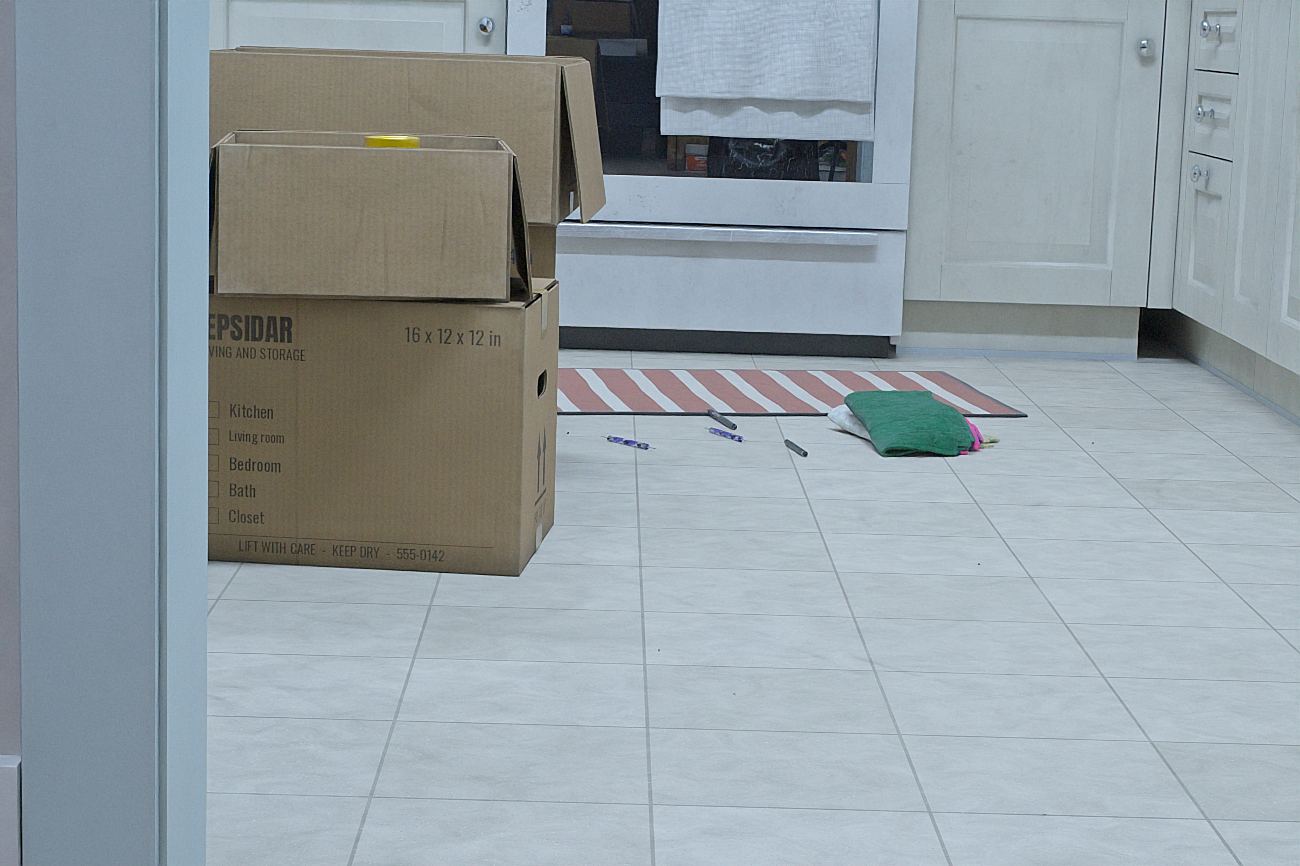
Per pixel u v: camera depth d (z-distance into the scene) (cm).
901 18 474.9
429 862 194.5
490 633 266.1
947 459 380.8
